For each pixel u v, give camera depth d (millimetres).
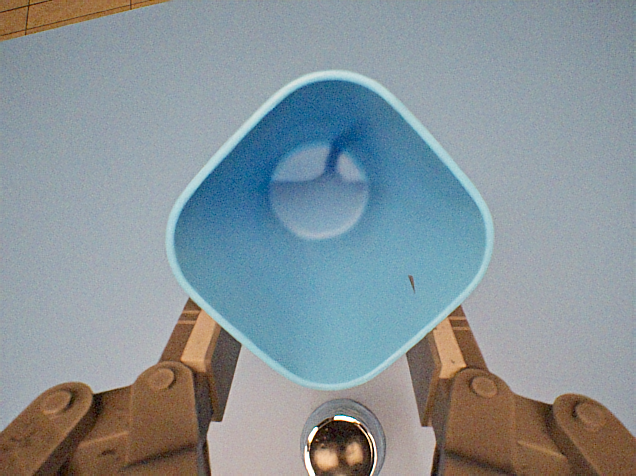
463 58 464
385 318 112
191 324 104
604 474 67
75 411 76
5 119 482
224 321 94
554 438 76
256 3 523
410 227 135
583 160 405
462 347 98
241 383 350
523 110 432
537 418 82
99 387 357
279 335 109
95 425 79
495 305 358
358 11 504
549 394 329
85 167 446
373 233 163
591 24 469
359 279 142
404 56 471
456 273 101
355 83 83
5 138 471
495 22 481
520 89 442
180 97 473
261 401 343
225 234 122
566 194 392
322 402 339
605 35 462
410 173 120
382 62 470
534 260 371
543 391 330
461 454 69
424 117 438
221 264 111
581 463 70
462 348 98
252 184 150
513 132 422
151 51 505
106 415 81
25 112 483
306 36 494
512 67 454
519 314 354
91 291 391
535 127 423
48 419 74
